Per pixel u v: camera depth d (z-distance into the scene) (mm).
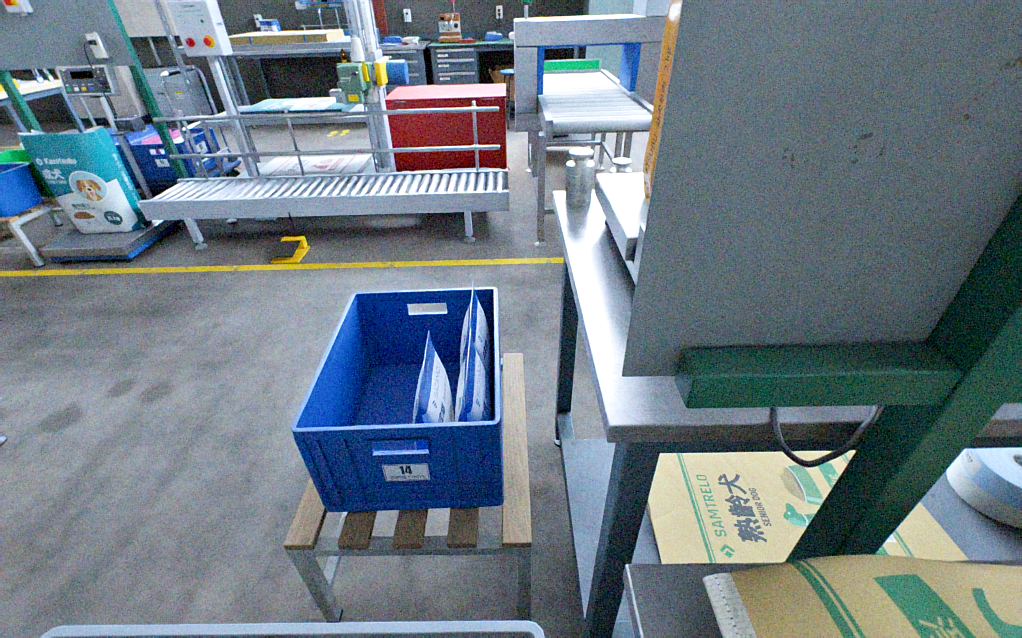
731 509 1118
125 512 1404
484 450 873
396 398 1233
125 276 2636
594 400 1728
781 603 419
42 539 1340
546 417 1666
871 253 374
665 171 336
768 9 279
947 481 1207
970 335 383
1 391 1869
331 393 1010
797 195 347
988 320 369
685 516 1107
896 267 382
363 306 1225
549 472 1475
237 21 5597
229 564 1264
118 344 2105
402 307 1230
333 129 5466
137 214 2838
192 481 1488
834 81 302
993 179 339
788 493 1149
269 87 6018
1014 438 554
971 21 282
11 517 1402
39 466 1555
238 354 2019
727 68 298
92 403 1796
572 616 1134
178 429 1672
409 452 868
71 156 2576
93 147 2577
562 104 2634
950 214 355
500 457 881
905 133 320
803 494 1145
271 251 2843
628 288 743
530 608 1084
